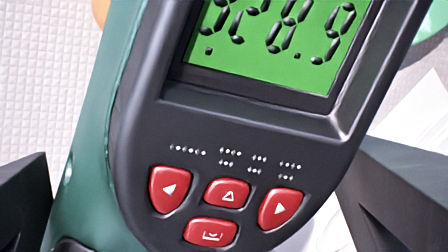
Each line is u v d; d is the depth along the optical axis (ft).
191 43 0.329
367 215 0.388
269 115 0.344
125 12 0.351
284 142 0.342
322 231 1.566
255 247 0.370
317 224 1.584
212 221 0.354
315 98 0.359
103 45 0.378
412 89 1.648
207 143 0.332
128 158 0.325
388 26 0.337
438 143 1.704
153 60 0.305
